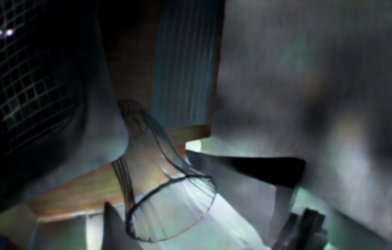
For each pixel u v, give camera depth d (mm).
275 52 187
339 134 126
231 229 1054
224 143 1024
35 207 581
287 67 177
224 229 1135
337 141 129
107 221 52
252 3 188
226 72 287
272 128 220
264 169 60
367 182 84
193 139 337
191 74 261
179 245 939
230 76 280
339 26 87
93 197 1030
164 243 926
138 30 175
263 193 58
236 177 68
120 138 54
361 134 97
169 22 192
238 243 980
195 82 273
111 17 139
